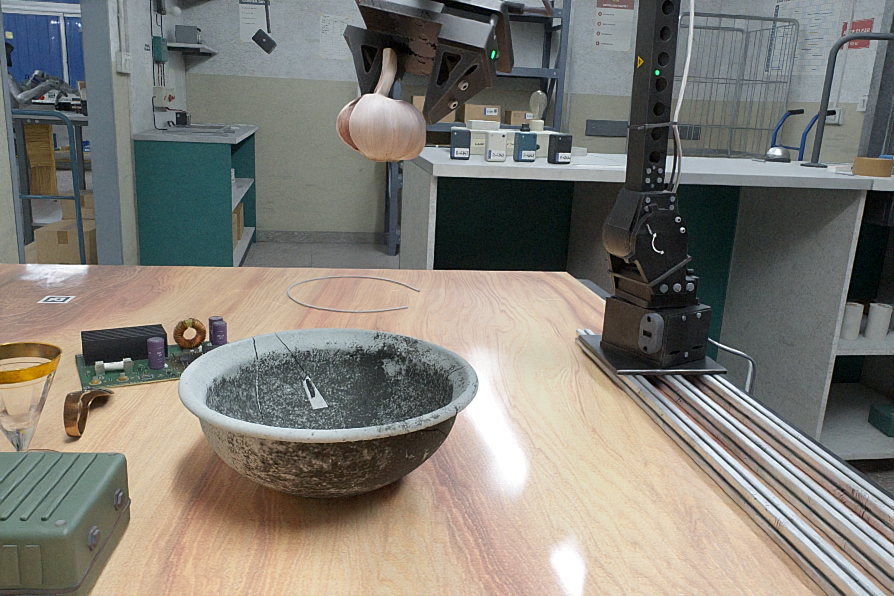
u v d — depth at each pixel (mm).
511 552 556
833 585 522
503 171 1847
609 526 597
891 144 4068
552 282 1412
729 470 656
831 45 4543
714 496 652
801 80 4823
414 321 1121
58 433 708
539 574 532
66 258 3829
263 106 5429
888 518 597
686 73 838
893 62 3981
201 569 519
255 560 531
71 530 456
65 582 459
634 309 909
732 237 2683
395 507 609
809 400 2276
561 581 525
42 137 6873
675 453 730
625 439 756
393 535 570
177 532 560
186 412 768
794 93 4892
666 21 824
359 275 1391
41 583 456
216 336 938
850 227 2106
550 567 540
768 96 5172
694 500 644
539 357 989
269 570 521
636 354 911
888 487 2337
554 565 543
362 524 583
